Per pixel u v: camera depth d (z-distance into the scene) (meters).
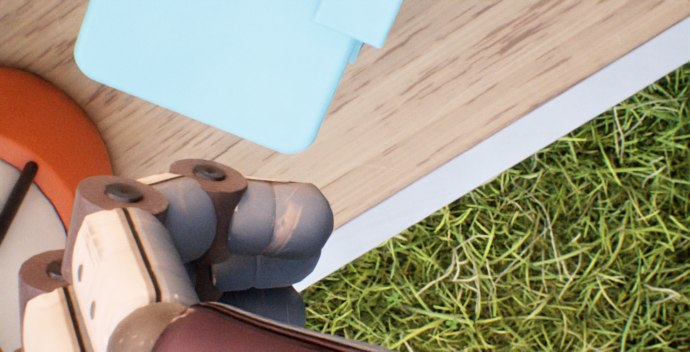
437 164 0.564
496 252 1.461
